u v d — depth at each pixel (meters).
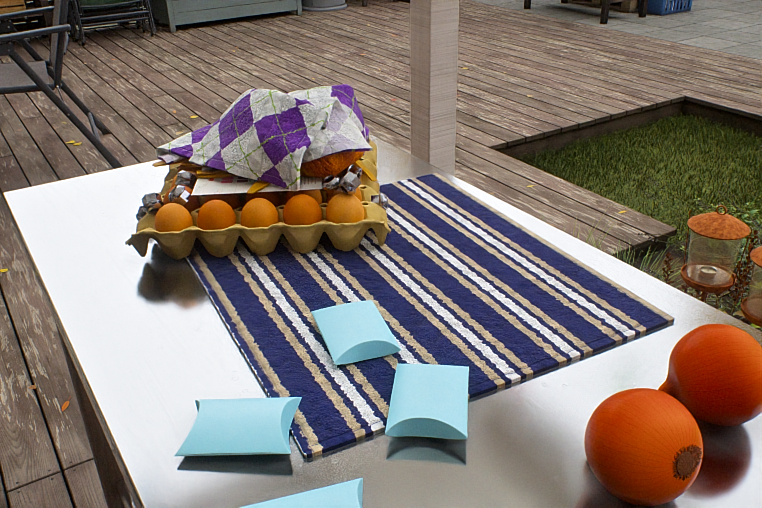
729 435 0.568
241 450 0.550
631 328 0.693
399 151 1.144
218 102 4.333
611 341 0.675
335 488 0.512
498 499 0.517
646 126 4.127
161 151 0.941
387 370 0.644
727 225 1.657
